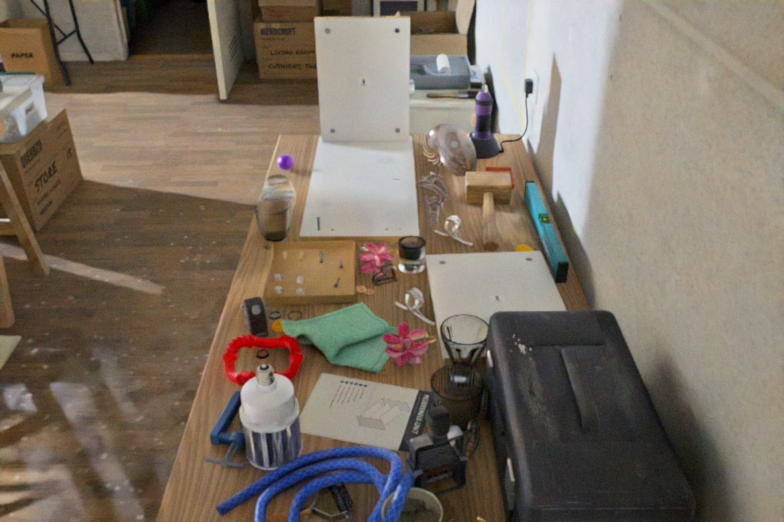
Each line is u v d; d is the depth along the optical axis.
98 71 5.309
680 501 0.875
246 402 1.097
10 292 2.922
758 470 0.862
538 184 1.996
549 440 0.957
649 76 1.214
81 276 3.017
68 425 2.297
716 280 0.969
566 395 1.028
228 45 4.881
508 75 2.658
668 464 0.921
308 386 1.314
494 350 1.141
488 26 3.186
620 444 0.947
